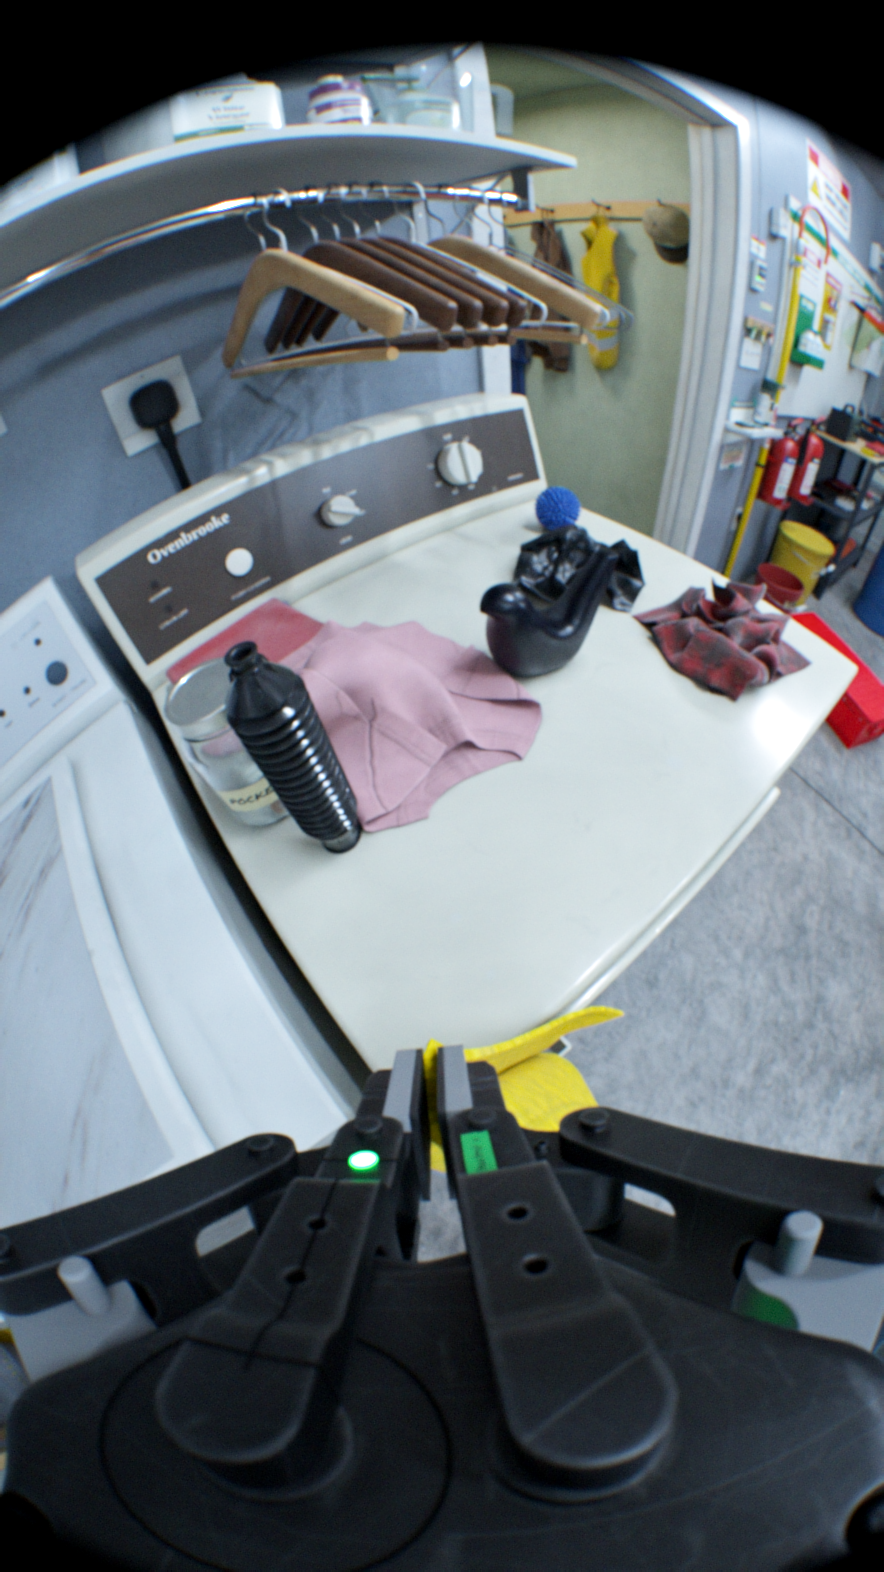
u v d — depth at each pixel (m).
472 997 0.307
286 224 0.227
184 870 0.367
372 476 0.497
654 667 0.439
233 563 0.463
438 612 0.500
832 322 0.712
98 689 0.461
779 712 0.406
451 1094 0.088
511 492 0.620
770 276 0.536
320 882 0.353
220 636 0.476
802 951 1.159
